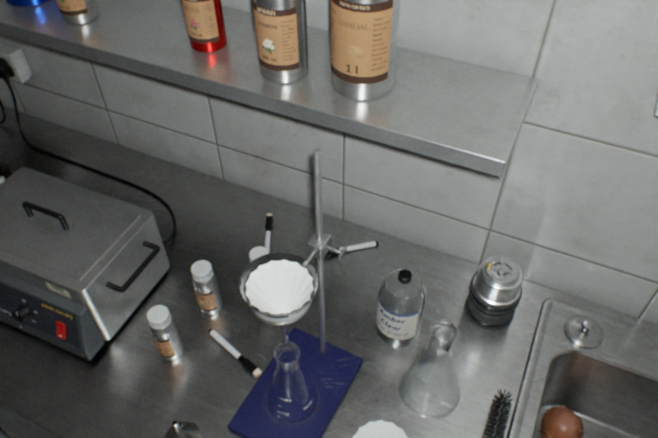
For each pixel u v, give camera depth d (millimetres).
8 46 1335
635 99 809
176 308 1090
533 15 792
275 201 1286
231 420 926
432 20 859
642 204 915
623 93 810
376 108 798
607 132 859
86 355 989
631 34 755
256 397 953
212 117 1211
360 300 1103
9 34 976
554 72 833
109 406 957
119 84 1269
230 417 944
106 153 1399
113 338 1046
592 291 1082
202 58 886
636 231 953
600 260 1025
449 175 1043
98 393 973
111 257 967
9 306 1009
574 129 879
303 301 734
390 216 1181
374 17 720
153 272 1092
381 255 1179
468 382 986
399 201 1141
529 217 1029
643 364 1007
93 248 978
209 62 878
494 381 988
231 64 874
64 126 1474
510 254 1109
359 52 754
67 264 954
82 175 1345
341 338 1046
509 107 799
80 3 933
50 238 993
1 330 1058
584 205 962
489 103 806
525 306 1093
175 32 940
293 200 1280
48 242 987
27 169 1119
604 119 848
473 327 1061
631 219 942
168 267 1136
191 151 1319
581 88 831
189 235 1217
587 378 1057
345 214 1236
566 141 898
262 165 1245
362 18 720
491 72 859
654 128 825
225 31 902
